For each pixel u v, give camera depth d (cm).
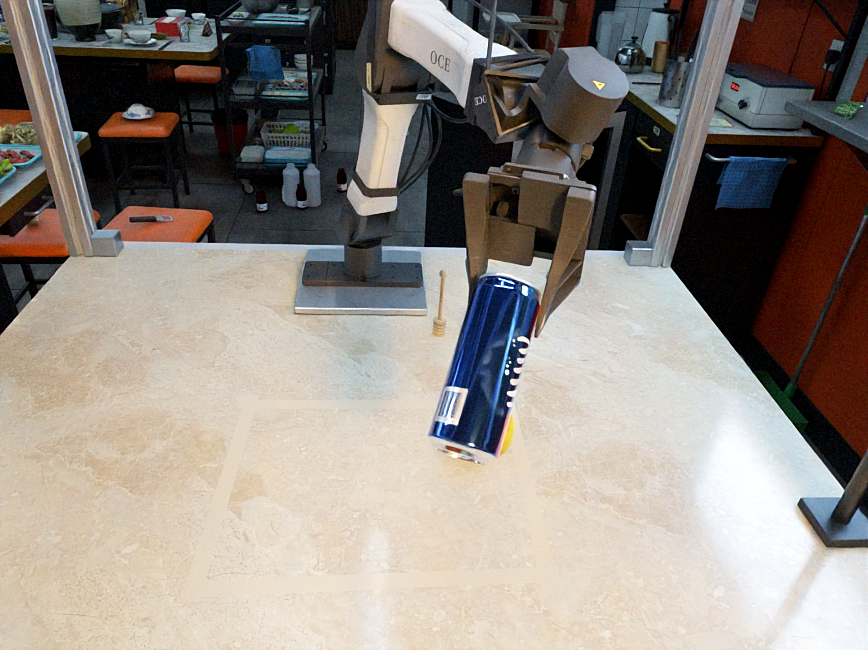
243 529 66.9
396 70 80.9
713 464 78.4
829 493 75.4
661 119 216.7
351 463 75.5
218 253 117.5
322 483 72.7
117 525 66.6
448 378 50.8
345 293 105.6
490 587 62.7
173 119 323.7
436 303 106.7
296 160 349.4
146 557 63.6
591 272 118.7
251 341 95.0
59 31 332.6
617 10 422.9
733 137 201.5
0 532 65.1
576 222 51.9
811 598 63.5
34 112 100.4
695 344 100.4
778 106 202.5
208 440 77.5
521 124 60.9
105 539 65.1
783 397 217.0
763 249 225.3
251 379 87.6
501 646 57.8
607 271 119.4
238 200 351.2
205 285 107.8
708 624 60.6
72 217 110.8
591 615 60.8
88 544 64.5
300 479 73.1
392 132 88.4
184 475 72.7
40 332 94.2
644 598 62.6
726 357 97.8
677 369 94.6
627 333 102.0
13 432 77.0
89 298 102.6
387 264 112.7
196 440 77.4
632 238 263.5
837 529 69.4
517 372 50.6
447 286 111.7
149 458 74.6
